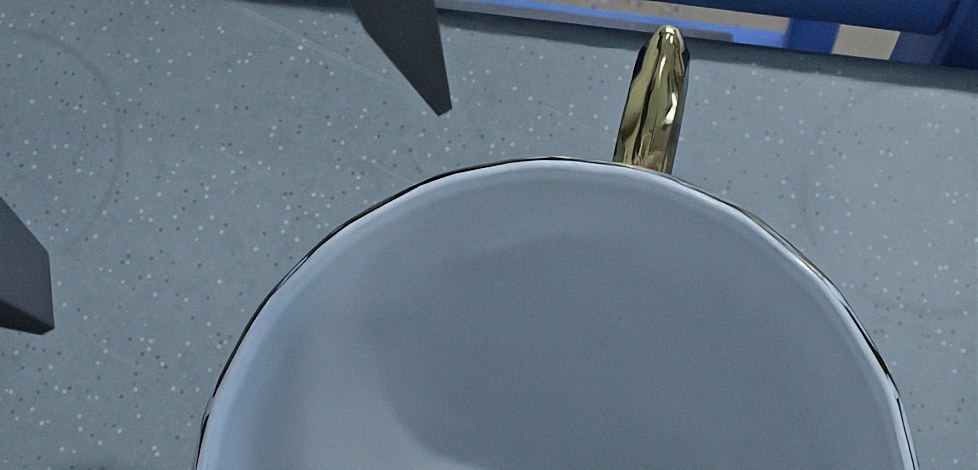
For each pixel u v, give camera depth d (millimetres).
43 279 137
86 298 256
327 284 178
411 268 187
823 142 250
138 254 257
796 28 930
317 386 190
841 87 252
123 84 267
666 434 226
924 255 243
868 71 252
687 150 252
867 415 167
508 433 229
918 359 238
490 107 258
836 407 175
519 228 186
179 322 253
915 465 161
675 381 220
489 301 208
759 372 197
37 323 133
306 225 255
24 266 135
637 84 184
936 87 250
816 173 248
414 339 207
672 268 189
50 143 265
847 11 262
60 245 259
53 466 248
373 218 176
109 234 259
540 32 261
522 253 194
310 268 175
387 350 203
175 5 270
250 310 252
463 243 188
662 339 212
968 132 248
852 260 244
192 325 253
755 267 174
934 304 240
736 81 254
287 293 175
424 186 176
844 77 253
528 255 195
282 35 266
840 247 244
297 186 258
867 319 241
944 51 268
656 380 223
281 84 263
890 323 240
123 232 259
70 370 253
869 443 167
